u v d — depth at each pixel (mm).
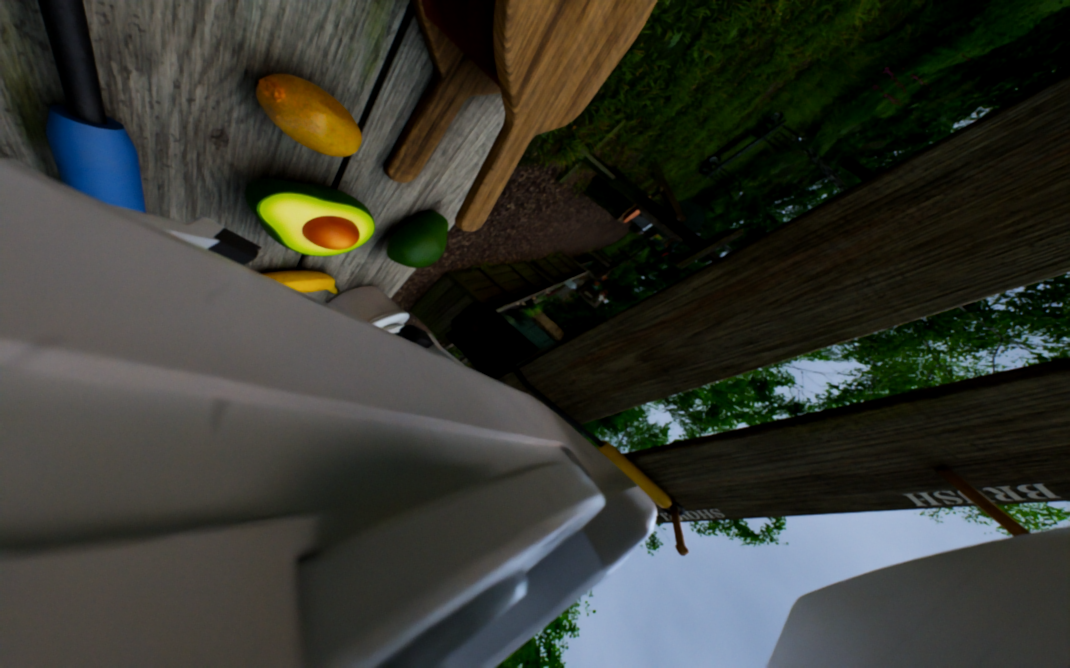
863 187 249
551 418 123
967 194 227
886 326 275
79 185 143
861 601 51
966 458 285
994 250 231
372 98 211
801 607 60
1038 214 216
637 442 37561
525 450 75
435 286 2407
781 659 52
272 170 212
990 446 274
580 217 3248
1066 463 257
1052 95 196
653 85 1479
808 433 338
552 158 1562
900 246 252
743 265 306
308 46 161
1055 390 244
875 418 305
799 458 353
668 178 4197
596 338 412
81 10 104
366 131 227
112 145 135
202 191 198
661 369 387
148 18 123
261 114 177
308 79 175
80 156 133
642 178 3263
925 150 229
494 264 2941
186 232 59
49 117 123
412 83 214
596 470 95
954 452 287
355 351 50
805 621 56
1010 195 218
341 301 440
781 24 1733
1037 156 207
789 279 294
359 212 246
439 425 51
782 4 1524
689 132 2685
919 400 285
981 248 233
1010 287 234
